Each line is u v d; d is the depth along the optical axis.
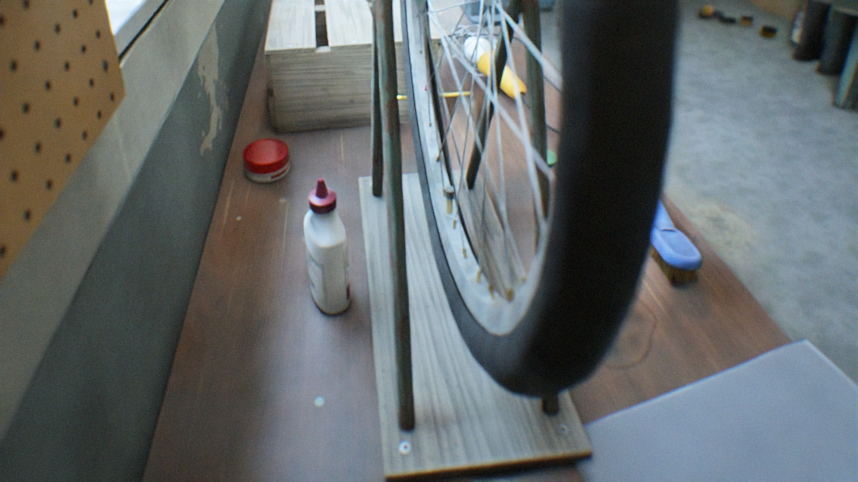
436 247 0.575
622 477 0.434
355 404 0.503
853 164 2.141
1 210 0.259
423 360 0.531
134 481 0.432
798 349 0.530
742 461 0.440
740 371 0.515
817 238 1.786
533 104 0.483
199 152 0.711
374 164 0.709
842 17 2.718
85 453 0.358
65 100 0.330
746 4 3.870
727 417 0.474
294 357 0.551
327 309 0.594
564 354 0.242
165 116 0.586
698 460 0.443
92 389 0.376
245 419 0.492
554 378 0.263
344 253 0.574
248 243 0.703
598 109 0.192
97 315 0.394
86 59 0.361
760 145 2.292
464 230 0.589
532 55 0.483
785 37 3.317
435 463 0.443
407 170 0.838
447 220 0.581
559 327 0.237
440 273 0.542
